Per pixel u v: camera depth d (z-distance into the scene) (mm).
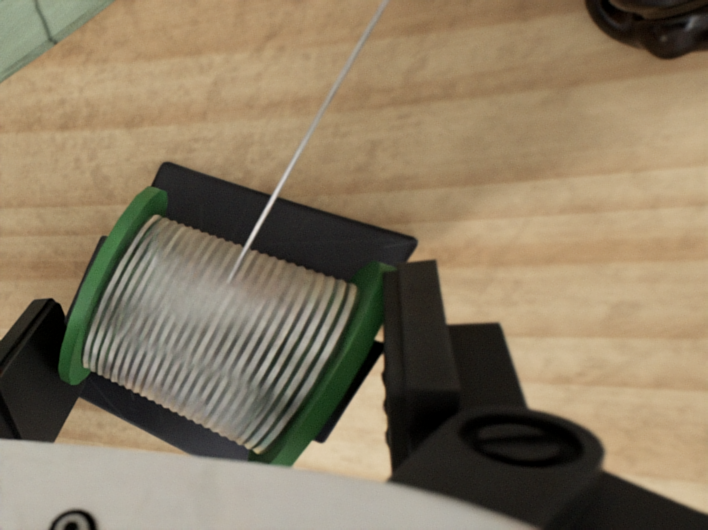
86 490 65
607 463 143
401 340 89
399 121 149
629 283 139
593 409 143
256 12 158
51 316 141
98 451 70
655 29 131
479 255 146
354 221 149
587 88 139
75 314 115
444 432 75
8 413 124
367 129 152
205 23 163
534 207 143
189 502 59
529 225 143
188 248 118
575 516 68
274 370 107
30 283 188
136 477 64
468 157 146
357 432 158
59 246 183
